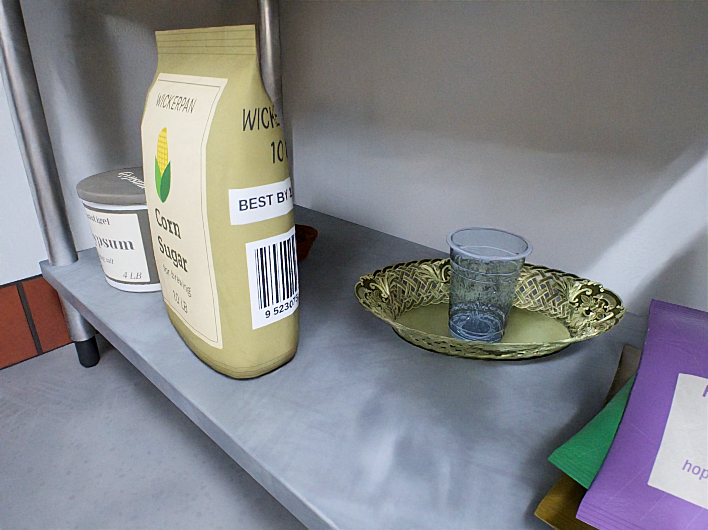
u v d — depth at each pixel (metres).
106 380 0.785
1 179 0.726
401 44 0.777
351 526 0.335
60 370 0.806
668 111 0.555
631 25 0.554
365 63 0.838
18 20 0.596
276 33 0.887
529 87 0.658
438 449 0.403
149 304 0.623
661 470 0.293
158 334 0.558
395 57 0.792
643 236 0.615
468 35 0.695
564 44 0.611
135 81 0.833
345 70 0.873
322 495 0.359
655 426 0.318
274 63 0.905
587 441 0.330
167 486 0.596
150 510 0.563
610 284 0.663
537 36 0.630
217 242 0.413
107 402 0.736
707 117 0.531
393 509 0.349
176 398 0.479
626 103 0.583
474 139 0.739
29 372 0.798
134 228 0.603
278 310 0.465
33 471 0.609
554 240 0.700
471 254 0.492
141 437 0.671
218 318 0.451
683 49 0.527
